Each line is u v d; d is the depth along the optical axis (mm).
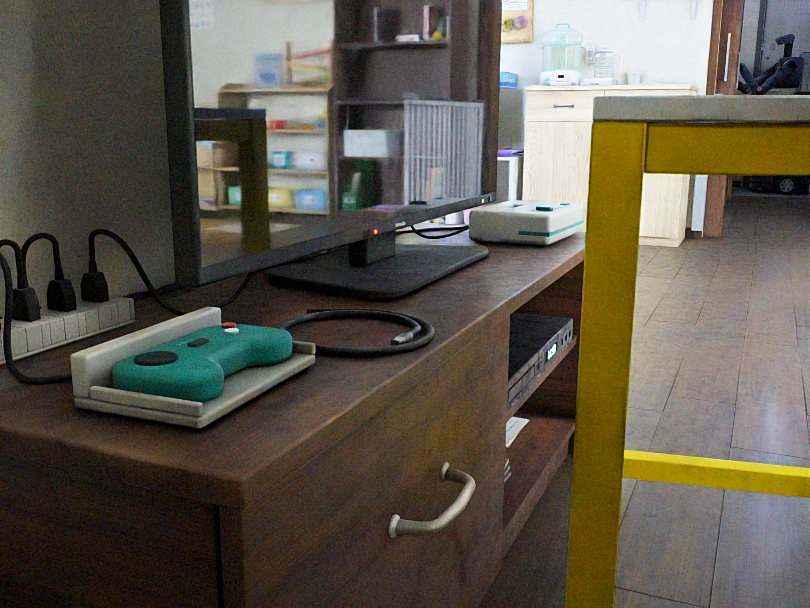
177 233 735
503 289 1037
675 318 2776
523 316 1528
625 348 537
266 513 536
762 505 1430
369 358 736
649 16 4533
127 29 945
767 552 1274
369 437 674
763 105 486
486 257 1277
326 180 934
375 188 1053
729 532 1336
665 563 1241
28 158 835
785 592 1166
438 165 1247
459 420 884
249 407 609
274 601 556
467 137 1355
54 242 782
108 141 934
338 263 1137
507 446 1478
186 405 555
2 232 815
